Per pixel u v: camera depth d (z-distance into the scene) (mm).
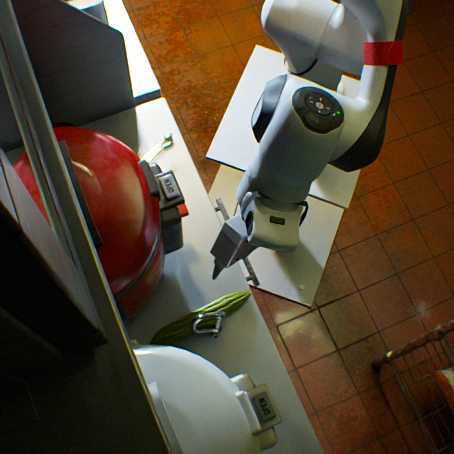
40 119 500
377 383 1881
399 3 775
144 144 1178
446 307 1983
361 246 2041
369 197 2108
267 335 1061
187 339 1050
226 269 1099
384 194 2116
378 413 1847
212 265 1100
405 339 1936
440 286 2008
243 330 1062
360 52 1052
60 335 353
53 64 996
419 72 2315
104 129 1185
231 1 2379
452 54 2359
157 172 959
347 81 1465
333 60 1085
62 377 428
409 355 1918
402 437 1824
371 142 808
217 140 1384
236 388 792
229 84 2236
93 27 955
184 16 2337
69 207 474
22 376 426
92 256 461
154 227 861
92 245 466
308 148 719
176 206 945
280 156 737
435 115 2248
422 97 2273
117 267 820
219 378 780
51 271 257
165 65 2249
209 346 1048
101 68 1062
